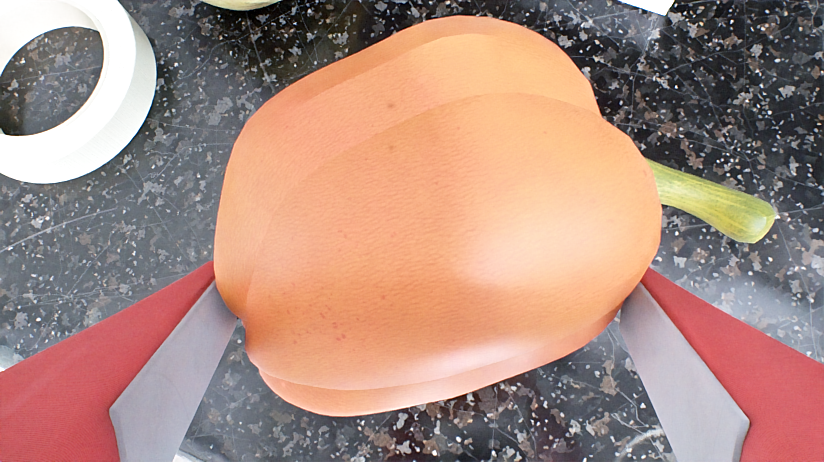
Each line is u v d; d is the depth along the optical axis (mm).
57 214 361
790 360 102
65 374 97
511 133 114
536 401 312
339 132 119
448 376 130
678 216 326
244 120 363
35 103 379
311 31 373
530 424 310
